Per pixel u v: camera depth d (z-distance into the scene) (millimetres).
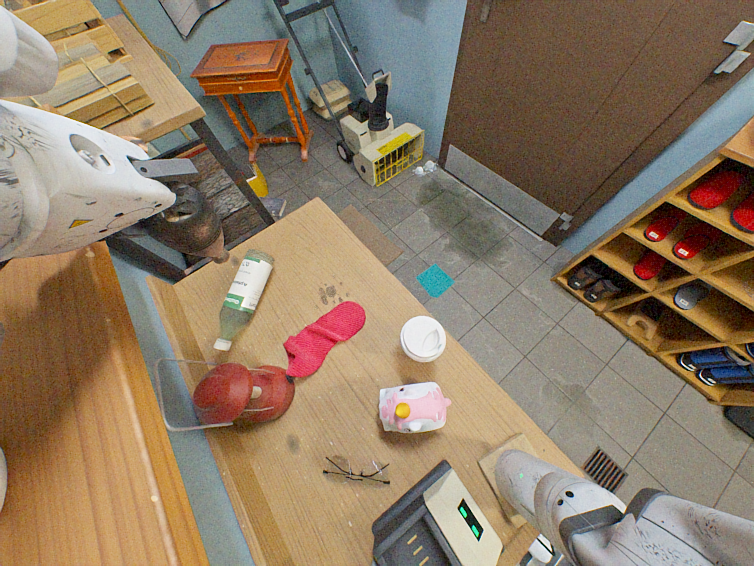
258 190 1937
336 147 2215
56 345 181
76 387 167
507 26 1108
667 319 1323
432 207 1836
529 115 1254
